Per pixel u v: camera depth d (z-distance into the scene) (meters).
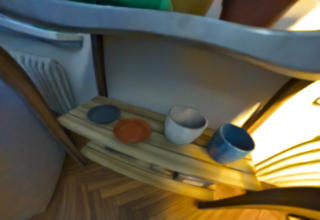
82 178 0.624
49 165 0.517
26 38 0.584
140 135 0.437
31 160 0.412
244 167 0.381
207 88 0.483
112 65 0.548
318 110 0.374
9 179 0.338
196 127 0.458
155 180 0.589
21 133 0.380
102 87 0.602
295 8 0.253
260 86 0.394
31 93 0.280
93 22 0.084
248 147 0.355
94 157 0.635
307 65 0.062
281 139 0.510
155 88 0.567
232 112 0.517
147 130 0.465
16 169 0.356
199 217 0.541
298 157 0.461
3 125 0.327
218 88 0.466
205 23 0.065
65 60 0.610
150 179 0.589
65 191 0.541
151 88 0.574
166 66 0.475
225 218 0.547
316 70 0.062
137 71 0.532
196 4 0.168
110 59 0.527
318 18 0.256
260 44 0.062
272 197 0.253
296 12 0.255
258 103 0.441
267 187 0.732
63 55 0.588
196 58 0.414
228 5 0.146
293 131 0.459
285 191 0.235
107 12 0.076
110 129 0.446
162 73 0.503
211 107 0.539
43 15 0.093
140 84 0.578
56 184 0.545
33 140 0.434
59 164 0.611
